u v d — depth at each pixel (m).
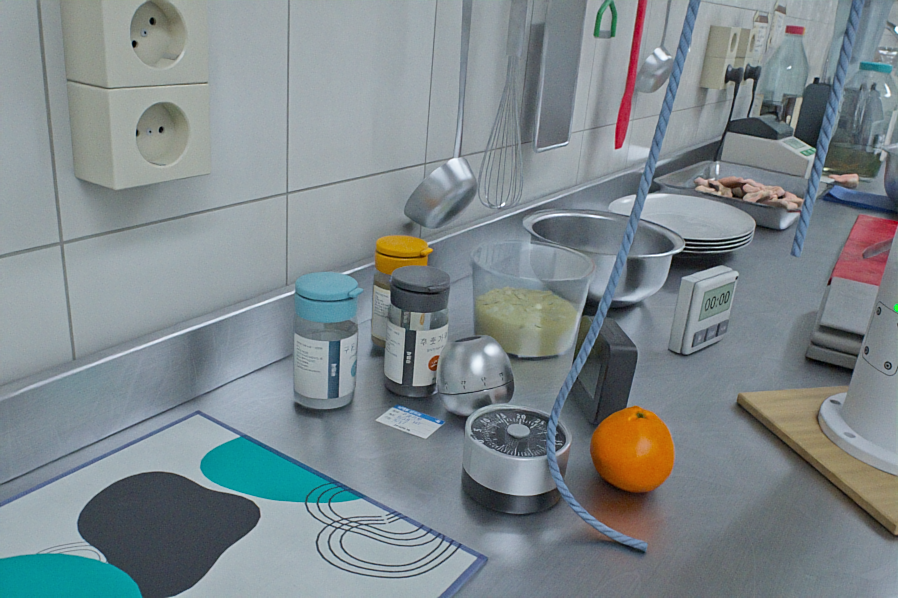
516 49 0.806
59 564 0.408
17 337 0.472
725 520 0.498
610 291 0.422
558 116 0.943
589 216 0.931
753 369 0.721
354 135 0.690
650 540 0.473
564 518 0.487
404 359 0.601
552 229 0.920
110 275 0.517
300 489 0.489
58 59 0.447
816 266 1.055
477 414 0.519
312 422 0.571
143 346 0.535
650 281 0.809
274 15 0.575
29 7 0.425
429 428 0.575
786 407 0.633
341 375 0.575
